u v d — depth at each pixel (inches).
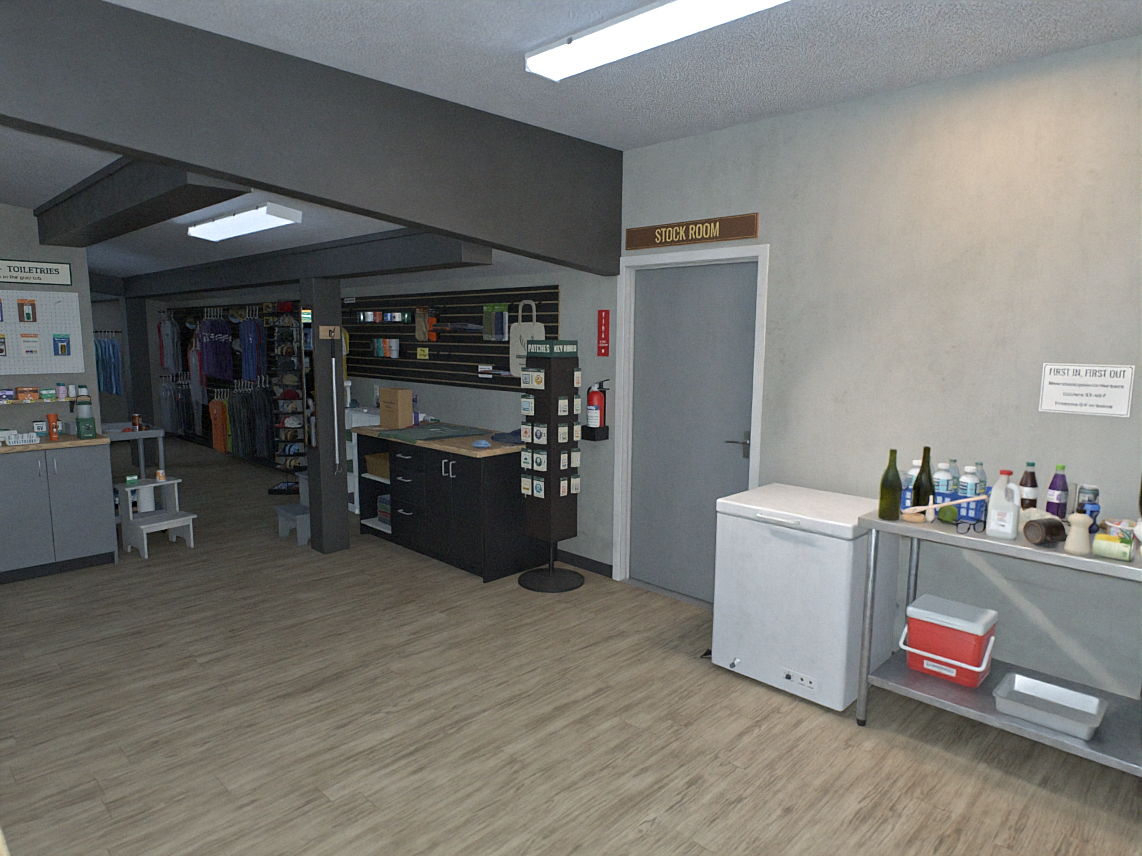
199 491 284.84
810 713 121.12
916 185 126.58
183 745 110.40
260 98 110.80
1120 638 111.88
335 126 119.88
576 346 176.20
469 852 88.13
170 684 129.39
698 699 125.48
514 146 147.75
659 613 163.98
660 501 177.62
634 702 124.30
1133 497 109.10
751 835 91.50
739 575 130.96
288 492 279.91
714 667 137.59
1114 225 107.66
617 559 184.85
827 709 122.46
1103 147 107.72
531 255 157.97
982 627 109.20
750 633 130.46
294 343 294.92
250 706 122.02
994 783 102.52
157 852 87.74
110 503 192.13
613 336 179.38
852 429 138.75
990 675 115.65
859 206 133.87
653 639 150.00
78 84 94.19
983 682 113.29
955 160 121.88
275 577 186.03
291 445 283.41
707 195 156.60
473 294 216.70
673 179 162.44
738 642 132.46
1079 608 115.32
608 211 170.21
